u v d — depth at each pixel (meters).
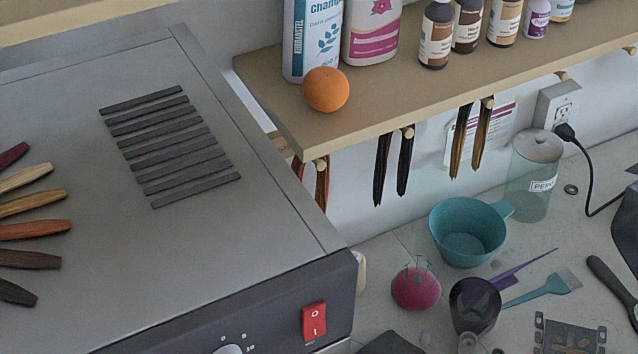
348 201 1.617
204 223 0.900
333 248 0.883
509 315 1.581
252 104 1.381
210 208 0.915
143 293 0.834
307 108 1.231
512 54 1.342
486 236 1.690
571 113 1.756
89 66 1.076
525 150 1.674
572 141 1.729
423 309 1.566
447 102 1.262
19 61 1.147
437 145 1.658
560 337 1.552
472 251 1.680
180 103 1.032
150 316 0.815
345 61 1.304
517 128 1.754
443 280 1.632
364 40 1.277
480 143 1.616
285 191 0.937
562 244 1.708
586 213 1.742
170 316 0.816
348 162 1.561
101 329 0.803
